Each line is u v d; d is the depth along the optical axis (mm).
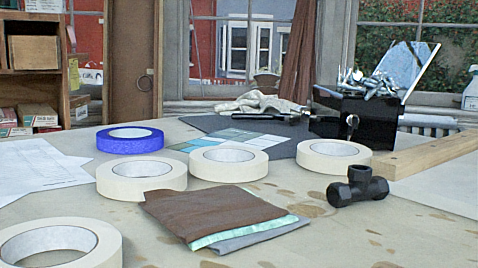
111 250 384
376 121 822
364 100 809
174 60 2635
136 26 2453
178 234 455
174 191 575
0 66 1671
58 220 440
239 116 1034
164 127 989
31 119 1661
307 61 2675
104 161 725
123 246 445
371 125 823
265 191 611
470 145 769
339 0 2723
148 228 487
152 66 2461
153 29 2459
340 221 520
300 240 469
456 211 550
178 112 2711
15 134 1655
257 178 654
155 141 790
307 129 997
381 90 819
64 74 1683
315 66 2761
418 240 477
